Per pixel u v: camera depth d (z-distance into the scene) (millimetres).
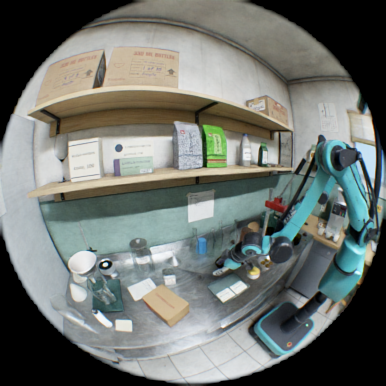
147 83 411
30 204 322
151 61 382
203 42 622
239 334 671
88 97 333
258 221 1240
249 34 522
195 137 643
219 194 974
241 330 715
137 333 280
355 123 478
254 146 1045
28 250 217
